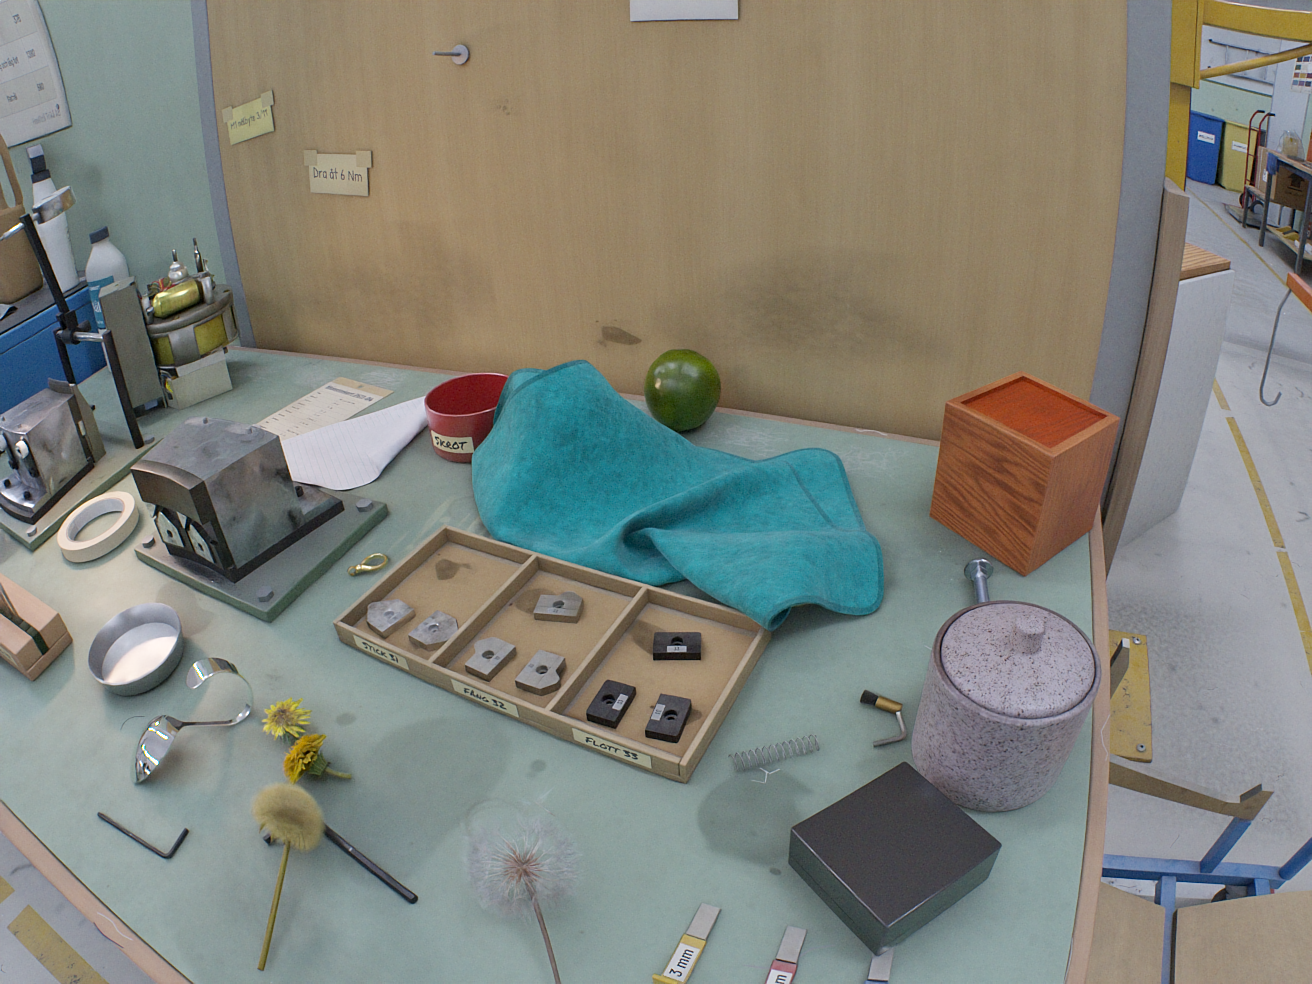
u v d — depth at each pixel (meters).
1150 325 0.591
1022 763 0.366
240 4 0.755
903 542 0.604
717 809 0.410
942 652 0.396
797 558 0.518
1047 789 0.393
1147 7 0.463
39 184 0.915
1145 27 0.473
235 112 0.842
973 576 0.546
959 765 0.385
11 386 0.896
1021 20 0.518
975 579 0.543
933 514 0.624
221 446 0.563
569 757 0.443
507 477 0.624
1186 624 1.689
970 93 0.570
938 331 0.690
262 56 0.787
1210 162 7.402
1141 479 1.849
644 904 0.360
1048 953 0.308
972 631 0.400
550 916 0.353
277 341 1.024
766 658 0.507
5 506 0.654
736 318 0.759
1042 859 0.359
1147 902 0.922
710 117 0.664
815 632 0.526
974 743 0.371
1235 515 2.053
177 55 0.829
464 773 0.433
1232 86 7.126
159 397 0.919
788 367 0.766
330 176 0.842
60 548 0.623
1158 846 1.183
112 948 1.002
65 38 0.890
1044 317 0.644
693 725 0.455
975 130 0.585
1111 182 0.559
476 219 0.807
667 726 0.447
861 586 0.539
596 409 0.629
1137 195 0.553
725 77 0.640
